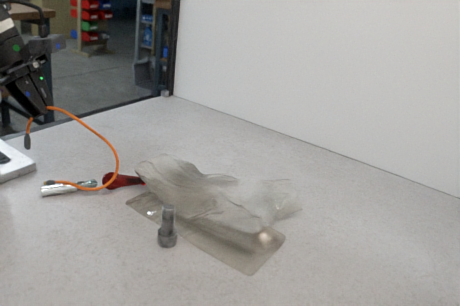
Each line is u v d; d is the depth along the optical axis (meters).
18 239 0.527
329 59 0.905
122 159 0.790
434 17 0.750
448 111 0.790
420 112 0.825
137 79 3.614
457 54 0.747
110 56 4.898
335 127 0.949
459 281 0.568
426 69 0.791
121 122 0.964
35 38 0.546
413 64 0.803
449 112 0.790
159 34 3.156
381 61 0.839
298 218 0.681
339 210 0.722
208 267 0.539
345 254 0.603
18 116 2.834
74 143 0.825
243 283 0.519
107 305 0.450
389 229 0.683
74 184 0.646
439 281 0.564
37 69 0.605
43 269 0.484
